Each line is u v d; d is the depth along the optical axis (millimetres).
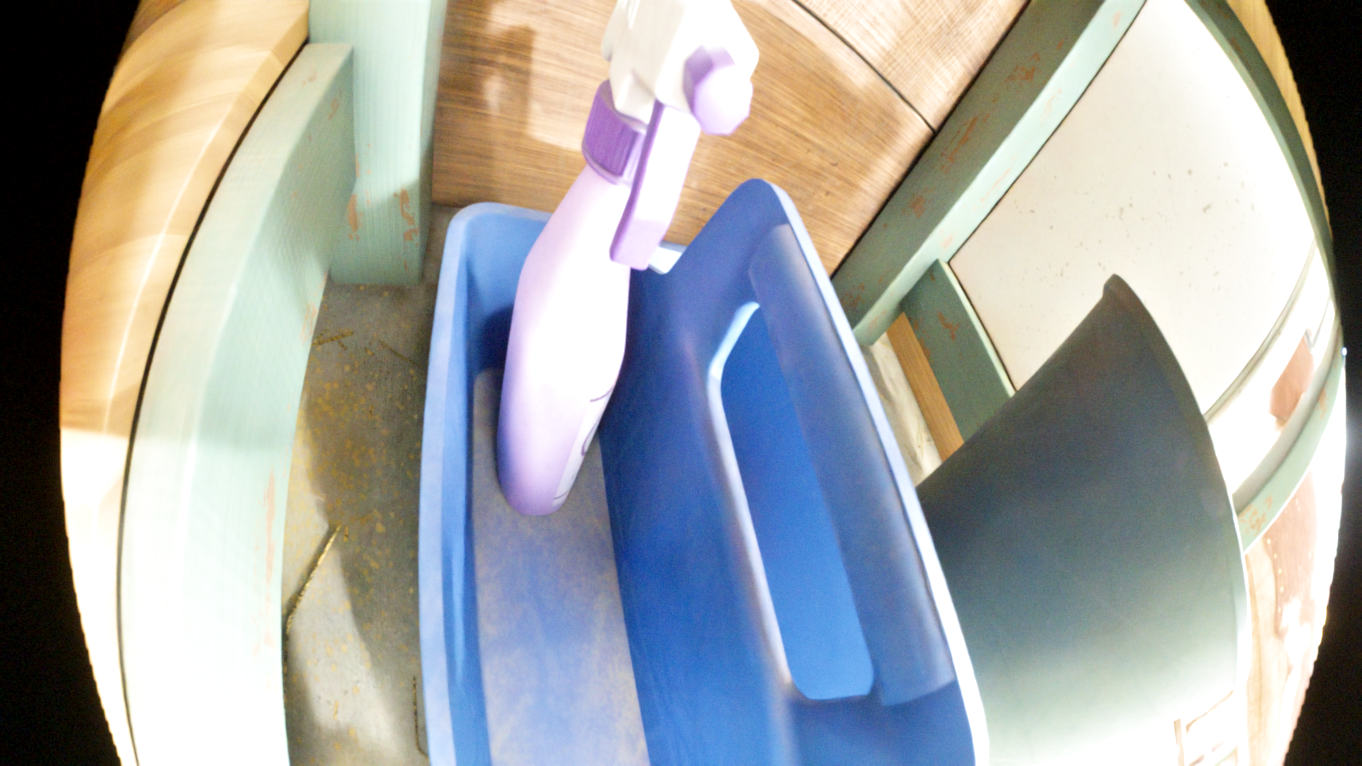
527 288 188
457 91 294
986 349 489
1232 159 193
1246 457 550
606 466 326
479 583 247
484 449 289
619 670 269
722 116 95
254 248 97
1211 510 94
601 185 153
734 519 174
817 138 462
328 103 148
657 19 102
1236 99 153
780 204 153
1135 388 148
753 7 327
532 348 183
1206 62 191
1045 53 337
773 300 146
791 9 336
